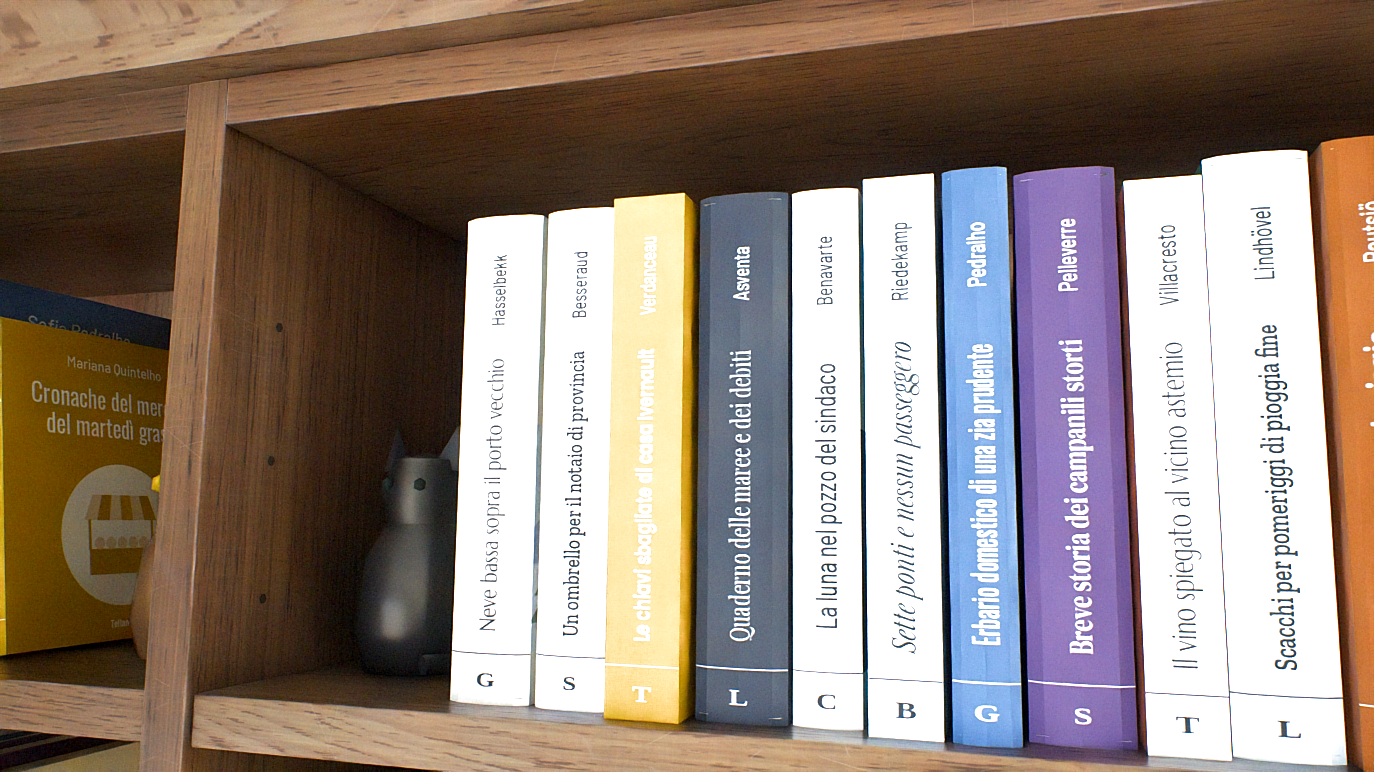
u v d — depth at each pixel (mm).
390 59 441
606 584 400
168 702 435
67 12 453
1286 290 350
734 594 391
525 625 422
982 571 359
